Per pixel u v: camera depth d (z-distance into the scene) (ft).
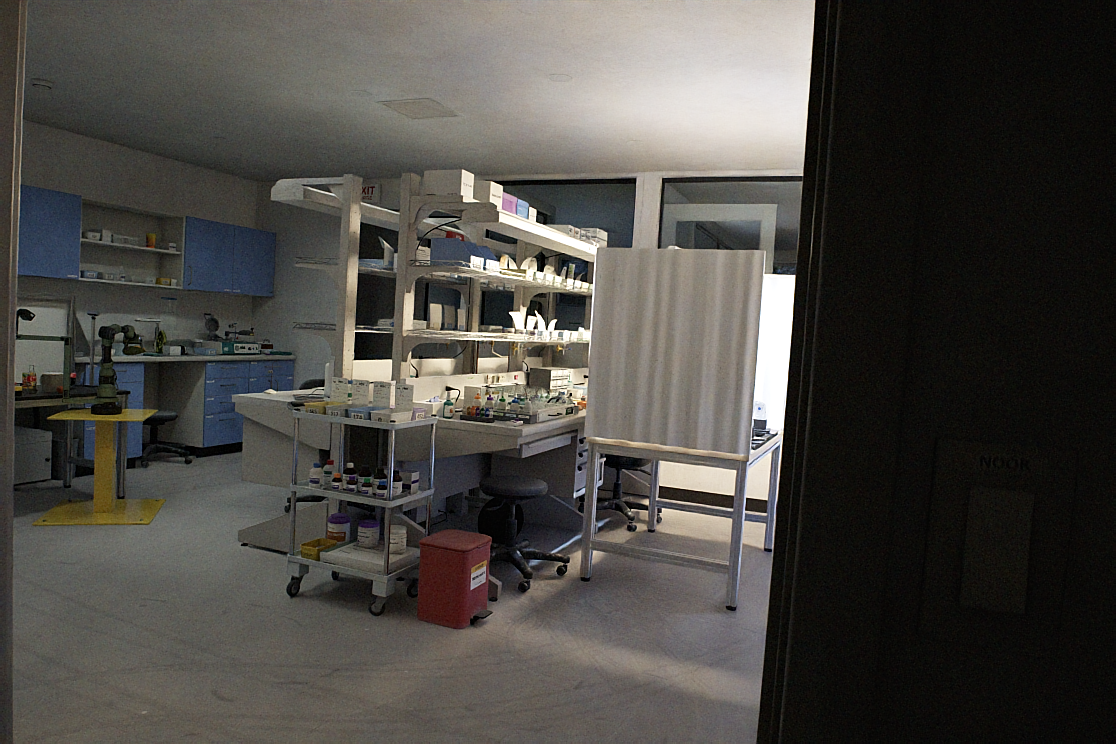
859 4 1.384
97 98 16.069
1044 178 1.314
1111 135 1.273
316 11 10.863
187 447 23.457
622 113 15.071
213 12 11.078
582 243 15.062
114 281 19.889
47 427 18.870
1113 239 1.278
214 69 13.742
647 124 15.743
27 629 9.729
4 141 2.931
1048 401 1.323
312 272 24.651
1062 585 1.308
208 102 15.974
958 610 1.371
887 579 1.433
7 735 3.133
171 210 22.432
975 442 1.355
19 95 2.985
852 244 1.400
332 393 12.030
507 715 8.439
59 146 19.149
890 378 1.379
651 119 15.359
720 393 12.090
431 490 11.844
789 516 1.503
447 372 16.527
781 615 1.512
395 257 14.713
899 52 1.355
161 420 20.584
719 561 12.348
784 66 11.912
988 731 1.373
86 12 11.280
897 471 1.385
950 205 1.373
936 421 1.393
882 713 1.443
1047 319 1.320
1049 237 1.314
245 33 11.869
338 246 24.224
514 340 14.107
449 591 10.779
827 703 1.437
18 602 10.577
